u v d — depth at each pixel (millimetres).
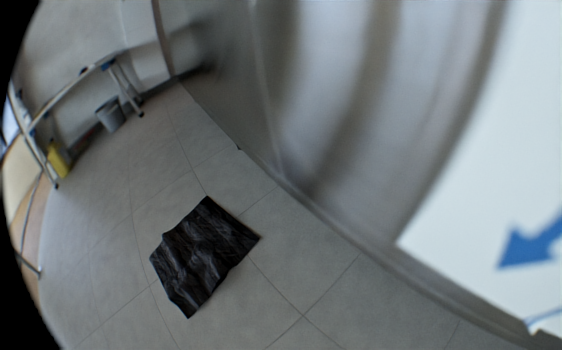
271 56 166
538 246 73
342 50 114
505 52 53
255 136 313
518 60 50
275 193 531
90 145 689
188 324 248
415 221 151
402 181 140
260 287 345
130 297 237
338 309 320
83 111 624
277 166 313
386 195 162
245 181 558
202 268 347
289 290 346
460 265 136
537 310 79
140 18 707
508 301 107
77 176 479
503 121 69
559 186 54
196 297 293
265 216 476
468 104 80
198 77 428
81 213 346
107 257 285
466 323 263
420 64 87
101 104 761
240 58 210
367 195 182
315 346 261
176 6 314
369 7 85
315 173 231
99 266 249
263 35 157
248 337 260
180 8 296
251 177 570
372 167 156
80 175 489
